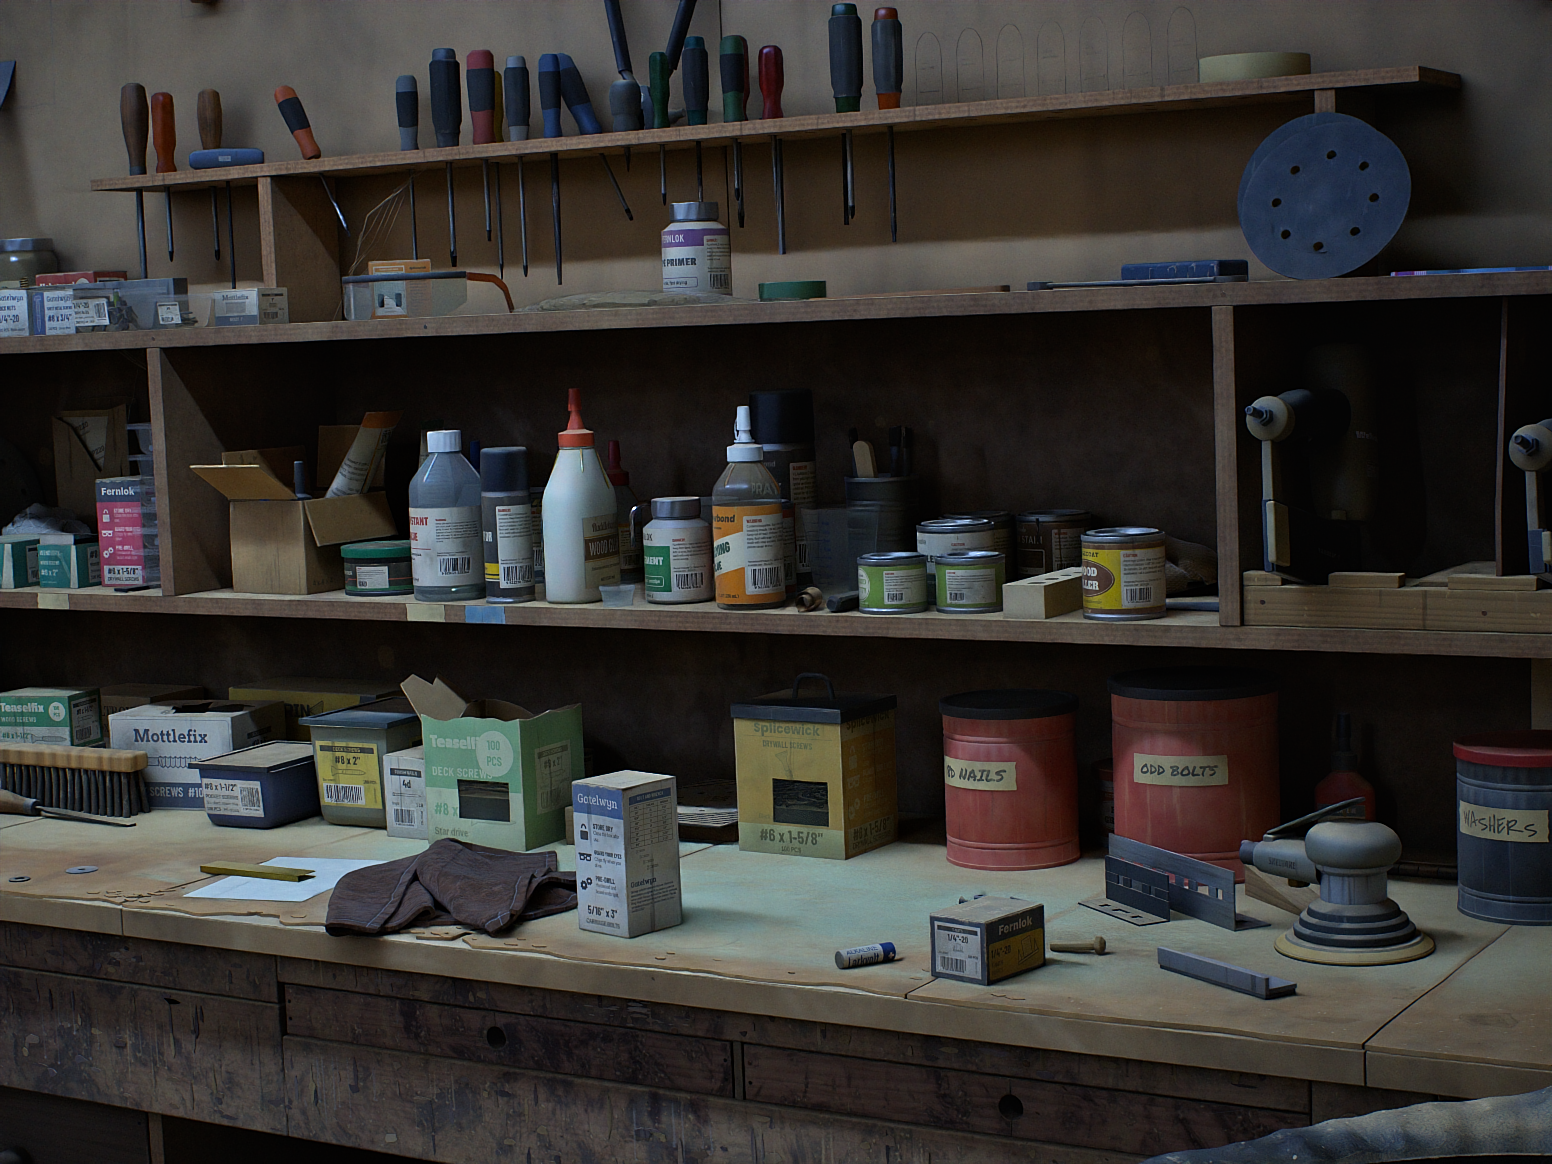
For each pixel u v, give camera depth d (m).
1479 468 2.349
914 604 2.376
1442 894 2.229
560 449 2.592
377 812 2.707
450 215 2.816
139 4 3.136
